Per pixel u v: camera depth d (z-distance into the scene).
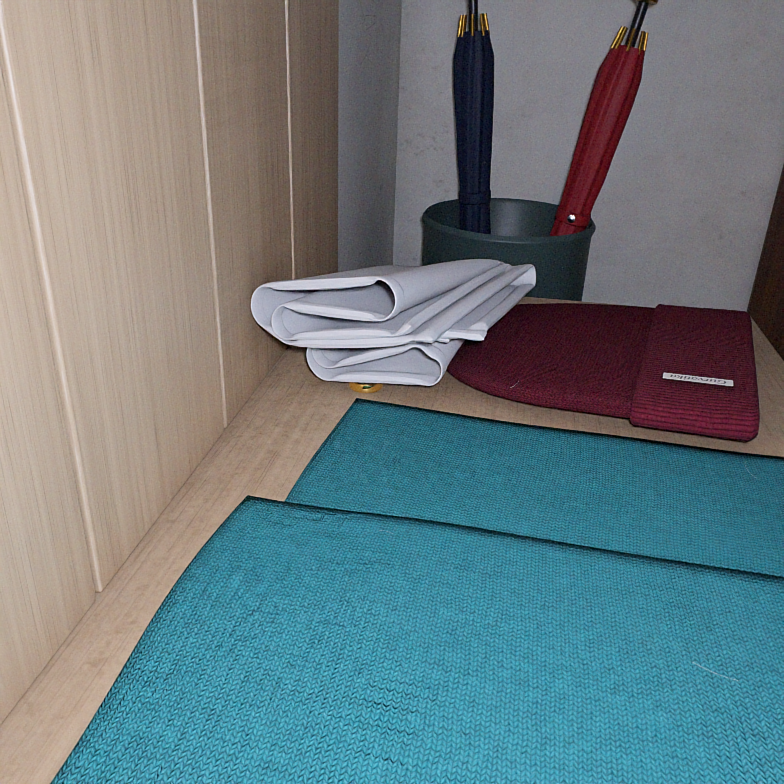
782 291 1.084
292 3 0.498
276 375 0.529
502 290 0.603
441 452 0.440
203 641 0.299
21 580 0.267
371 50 0.856
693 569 0.350
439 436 0.456
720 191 1.053
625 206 1.083
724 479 0.423
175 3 0.337
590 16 0.989
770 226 1.050
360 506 0.389
